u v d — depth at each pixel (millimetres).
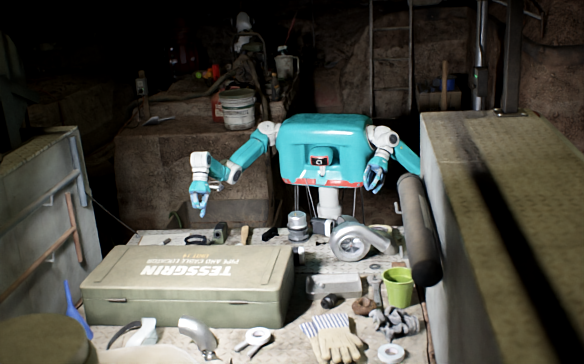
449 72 6788
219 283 2126
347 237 2459
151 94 8810
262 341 2016
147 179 4608
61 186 2173
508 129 1987
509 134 1937
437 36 6652
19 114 2221
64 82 5861
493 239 1279
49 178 2191
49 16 9481
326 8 8738
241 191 4621
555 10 4125
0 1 9600
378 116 6928
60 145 2275
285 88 5100
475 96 4550
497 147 1827
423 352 1948
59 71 6383
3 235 1825
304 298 2295
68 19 9444
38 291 2100
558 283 1103
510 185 1546
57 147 2252
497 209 1416
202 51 8595
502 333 976
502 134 1942
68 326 1402
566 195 1464
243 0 9617
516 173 1620
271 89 4809
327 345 1957
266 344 2043
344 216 2695
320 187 3103
